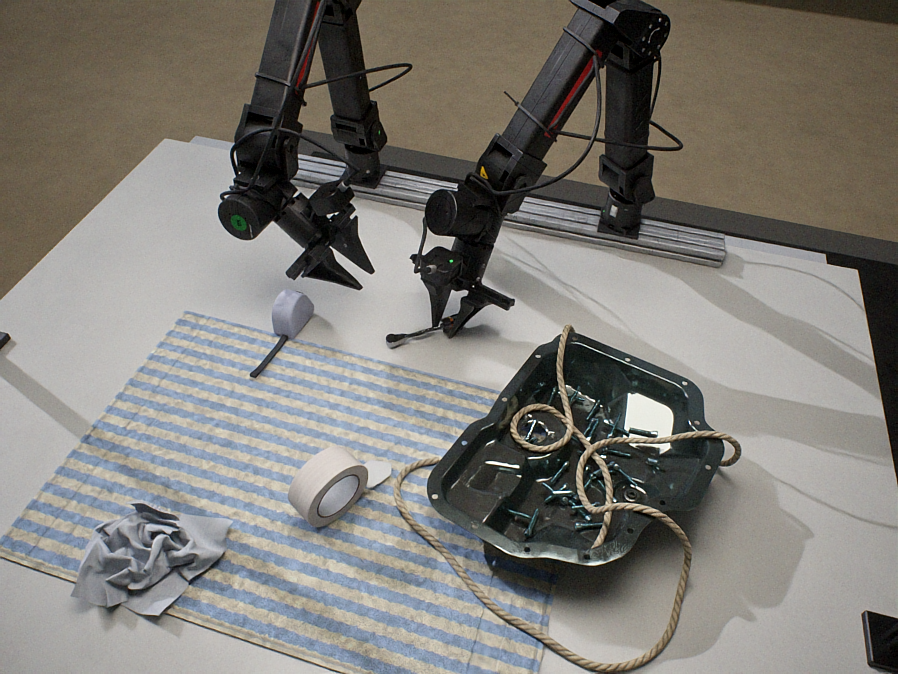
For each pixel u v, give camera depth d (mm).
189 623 794
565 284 1197
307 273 1019
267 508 890
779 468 964
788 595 844
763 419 1020
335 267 1020
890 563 876
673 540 886
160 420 973
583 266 1230
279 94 939
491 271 1212
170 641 780
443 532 877
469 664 773
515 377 966
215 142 1449
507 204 985
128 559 800
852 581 859
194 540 850
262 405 997
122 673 756
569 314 1149
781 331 1141
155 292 1146
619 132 1079
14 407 983
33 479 909
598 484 916
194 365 1041
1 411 978
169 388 1011
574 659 777
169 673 758
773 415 1025
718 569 862
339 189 956
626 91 1011
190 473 919
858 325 1158
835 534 900
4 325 1085
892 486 952
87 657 766
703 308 1170
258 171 898
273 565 840
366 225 1283
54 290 1140
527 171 977
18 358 1042
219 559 842
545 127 949
